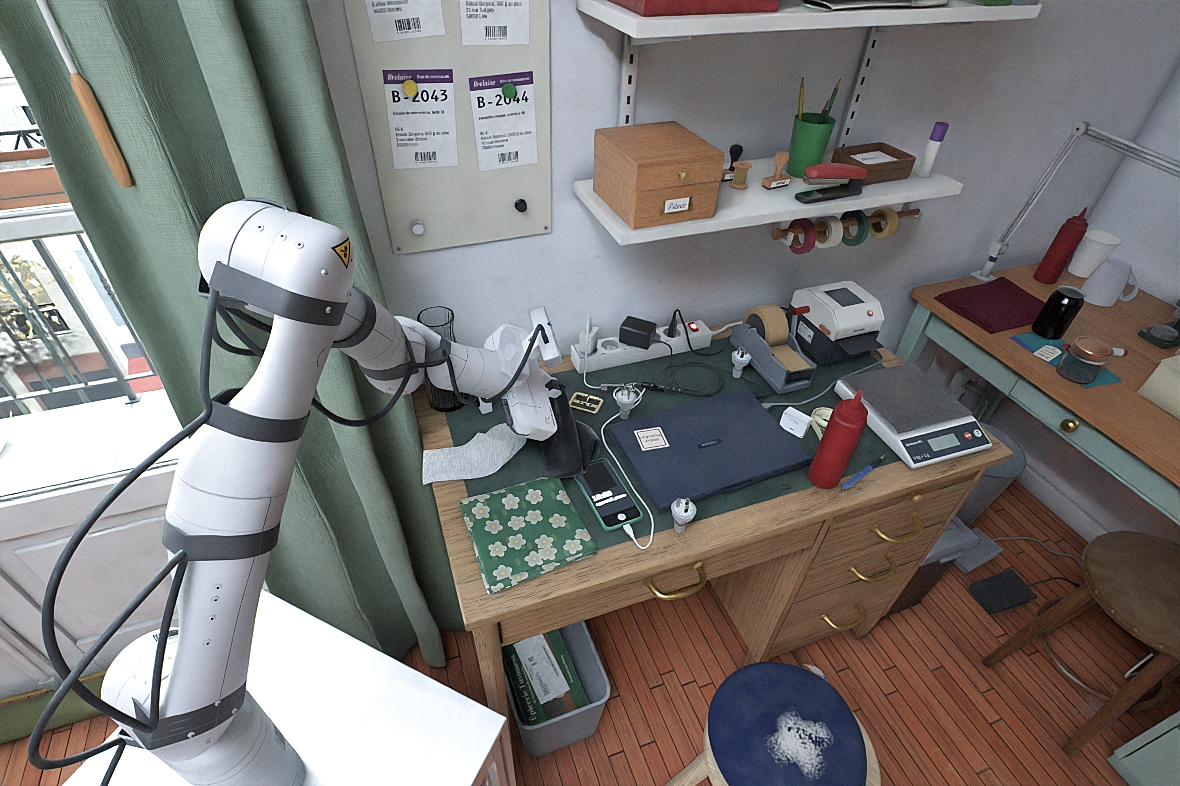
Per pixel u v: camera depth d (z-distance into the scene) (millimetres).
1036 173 1533
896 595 1500
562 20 947
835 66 1155
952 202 1496
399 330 732
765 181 1090
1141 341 1435
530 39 943
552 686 1503
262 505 524
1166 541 1348
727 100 1125
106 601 1398
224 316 526
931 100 1281
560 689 1498
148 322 815
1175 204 1529
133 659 553
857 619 1514
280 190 713
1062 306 1368
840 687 1550
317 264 484
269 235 477
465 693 1524
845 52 1144
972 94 1307
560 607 973
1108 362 1370
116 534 1289
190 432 481
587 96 1034
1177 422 1220
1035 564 1838
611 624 1671
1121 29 1333
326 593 1283
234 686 569
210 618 523
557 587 917
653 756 1422
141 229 745
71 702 1426
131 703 533
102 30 587
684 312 1425
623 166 938
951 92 1285
